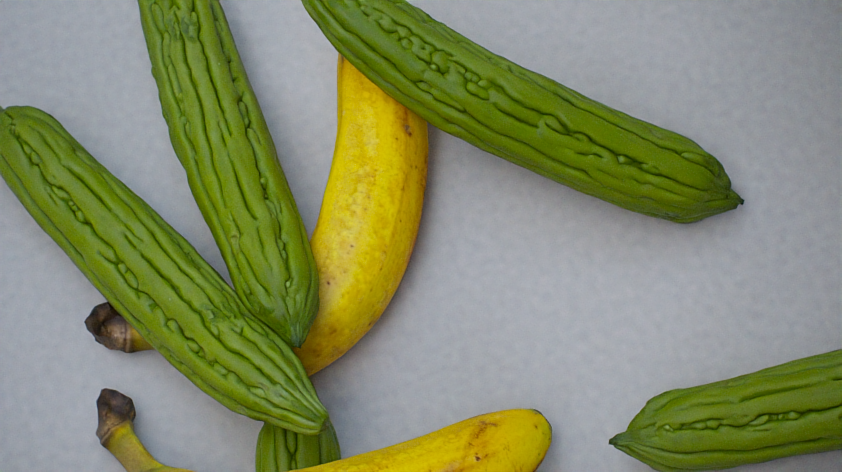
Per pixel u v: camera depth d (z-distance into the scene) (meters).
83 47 0.937
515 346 0.907
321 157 0.926
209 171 0.878
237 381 0.841
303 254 0.861
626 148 0.890
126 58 0.936
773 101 0.935
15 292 0.910
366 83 0.901
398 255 0.889
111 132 0.928
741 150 0.929
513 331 0.908
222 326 0.848
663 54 0.940
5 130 0.901
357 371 0.903
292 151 0.927
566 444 0.897
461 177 0.925
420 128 0.905
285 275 0.851
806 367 0.876
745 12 0.945
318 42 0.939
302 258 0.859
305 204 0.921
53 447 0.894
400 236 0.888
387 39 0.872
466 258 0.916
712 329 0.910
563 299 0.912
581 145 0.885
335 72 0.936
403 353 0.905
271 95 0.933
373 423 0.898
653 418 0.869
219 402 0.853
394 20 0.875
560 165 0.888
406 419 0.898
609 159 0.888
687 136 0.931
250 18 0.942
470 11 0.944
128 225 0.877
